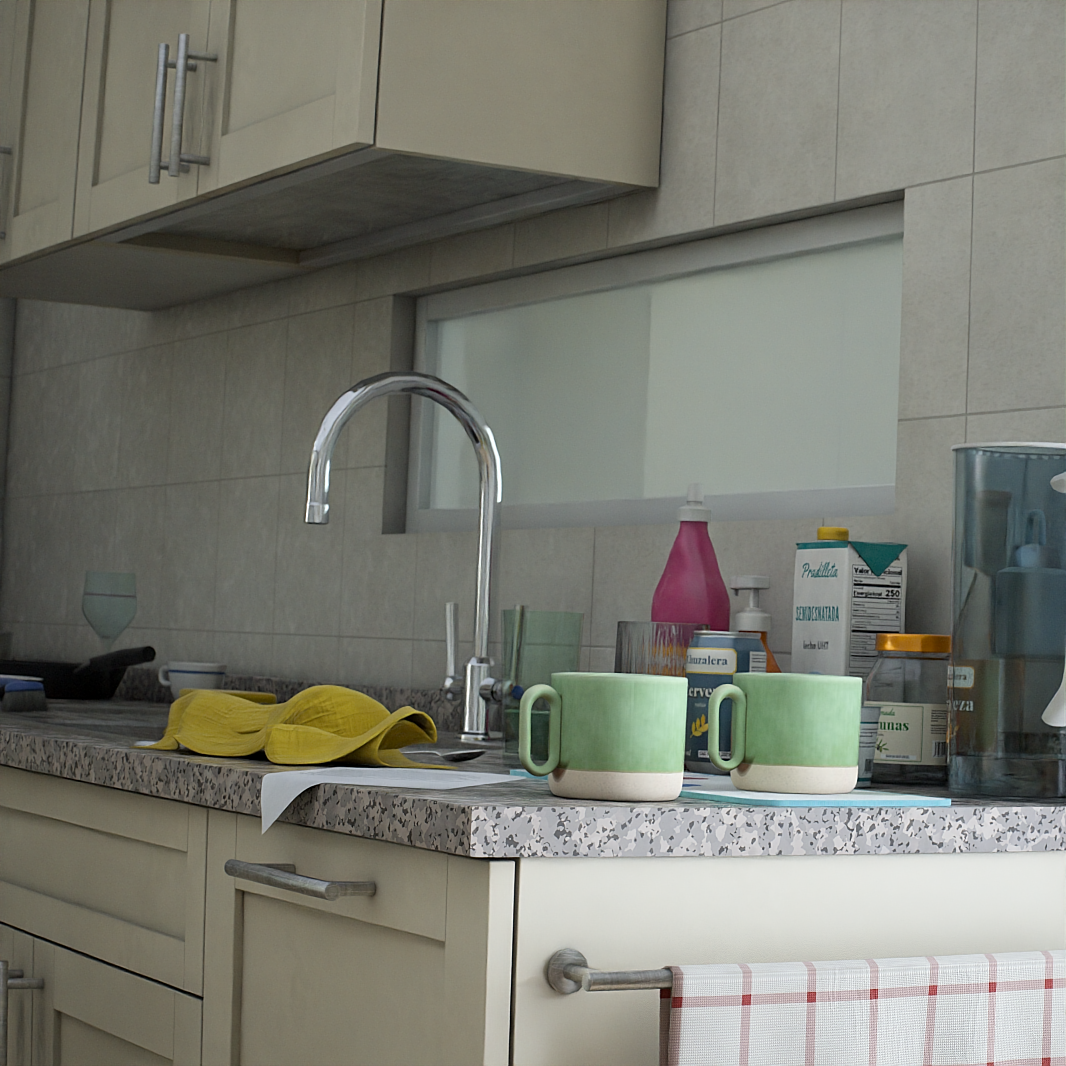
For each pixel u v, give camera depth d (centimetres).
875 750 211.8
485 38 255.5
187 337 368.6
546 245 284.4
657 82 266.2
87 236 311.0
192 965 197.4
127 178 298.8
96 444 396.7
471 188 279.1
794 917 171.8
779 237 253.2
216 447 356.6
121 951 210.2
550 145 259.0
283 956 185.6
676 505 264.7
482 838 158.9
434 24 252.4
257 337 347.7
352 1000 175.9
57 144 323.5
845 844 173.8
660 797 172.4
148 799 206.9
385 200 288.3
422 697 296.7
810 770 181.6
